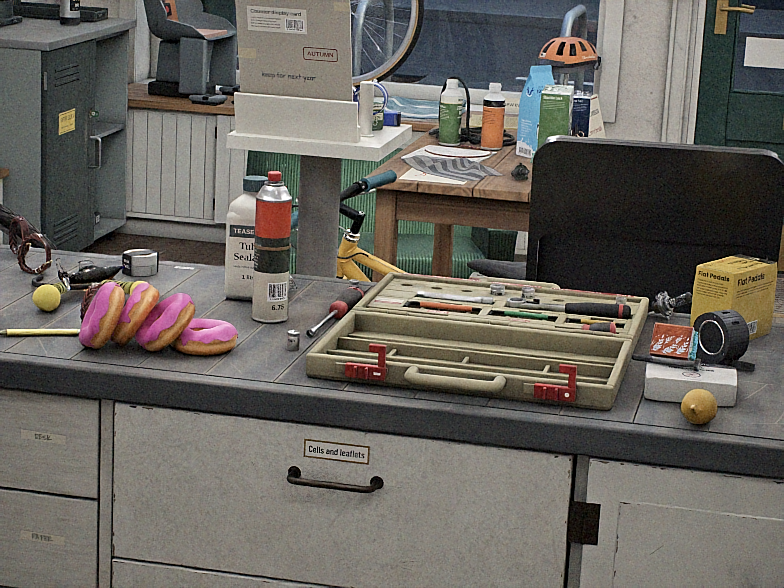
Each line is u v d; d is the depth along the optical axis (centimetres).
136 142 750.8
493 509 267.1
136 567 281.3
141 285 284.6
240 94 341.1
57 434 280.4
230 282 314.8
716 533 260.4
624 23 738.9
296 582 276.9
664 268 338.4
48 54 656.3
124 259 329.3
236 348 288.0
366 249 650.8
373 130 354.7
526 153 559.5
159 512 278.5
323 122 340.0
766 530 258.8
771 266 308.2
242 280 314.4
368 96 345.5
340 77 335.9
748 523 259.1
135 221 762.7
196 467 275.6
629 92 744.5
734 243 333.7
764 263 308.1
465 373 269.6
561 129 505.8
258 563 276.9
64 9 702.0
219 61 766.8
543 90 509.0
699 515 260.4
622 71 743.2
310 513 273.3
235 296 315.4
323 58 334.8
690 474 259.8
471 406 265.5
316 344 279.7
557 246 339.2
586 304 306.8
